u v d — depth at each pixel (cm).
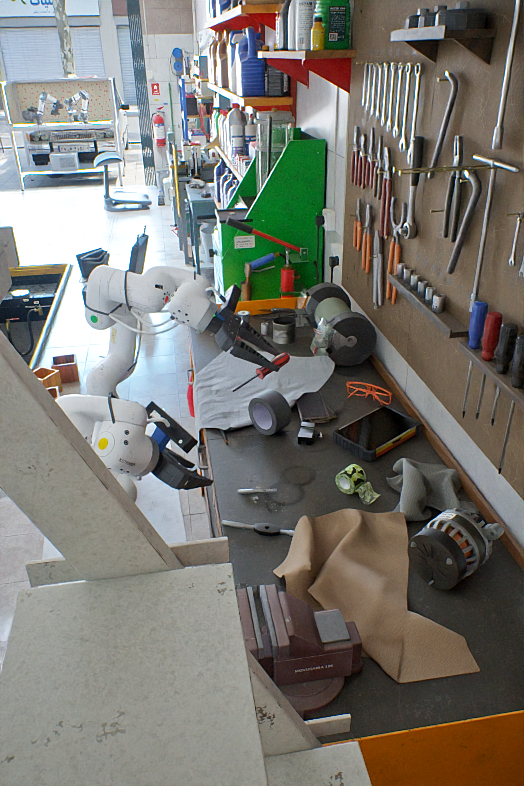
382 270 186.9
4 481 34.6
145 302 148.2
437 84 141.7
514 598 121.1
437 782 106.0
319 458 163.9
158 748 29.4
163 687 32.2
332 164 245.6
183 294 146.2
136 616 36.3
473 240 132.0
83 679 32.7
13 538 266.0
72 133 1029.6
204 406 187.4
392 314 184.3
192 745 29.5
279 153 290.0
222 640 34.7
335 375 205.3
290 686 102.4
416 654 110.1
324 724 53.2
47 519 36.3
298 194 256.1
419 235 159.6
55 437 33.8
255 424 175.9
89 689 32.2
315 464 161.5
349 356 200.9
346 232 222.8
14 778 28.3
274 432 171.4
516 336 115.5
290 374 206.1
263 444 170.2
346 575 123.6
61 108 937.7
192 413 280.3
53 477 35.0
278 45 245.9
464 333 136.7
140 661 33.6
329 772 49.3
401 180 168.0
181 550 41.6
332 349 203.7
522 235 113.8
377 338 211.3
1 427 33.0
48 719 30.8
